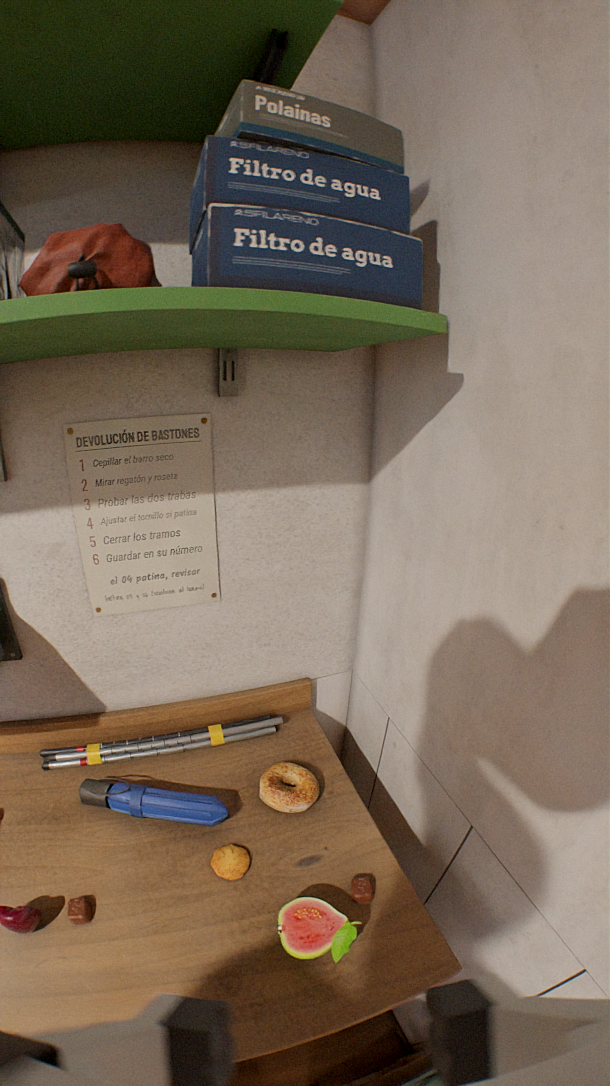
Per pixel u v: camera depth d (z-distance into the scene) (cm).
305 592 70.6
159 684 67.8
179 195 42.1
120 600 60.0
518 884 36.4
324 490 64.9
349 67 38.9
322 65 38.0
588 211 22.1
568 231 24.6
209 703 70.3
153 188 40.7
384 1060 56.0
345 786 60.5
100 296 23.9
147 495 55.9
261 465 60.1
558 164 22.6
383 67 37.6
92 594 58.1
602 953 22.8
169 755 65.9
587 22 12.1
